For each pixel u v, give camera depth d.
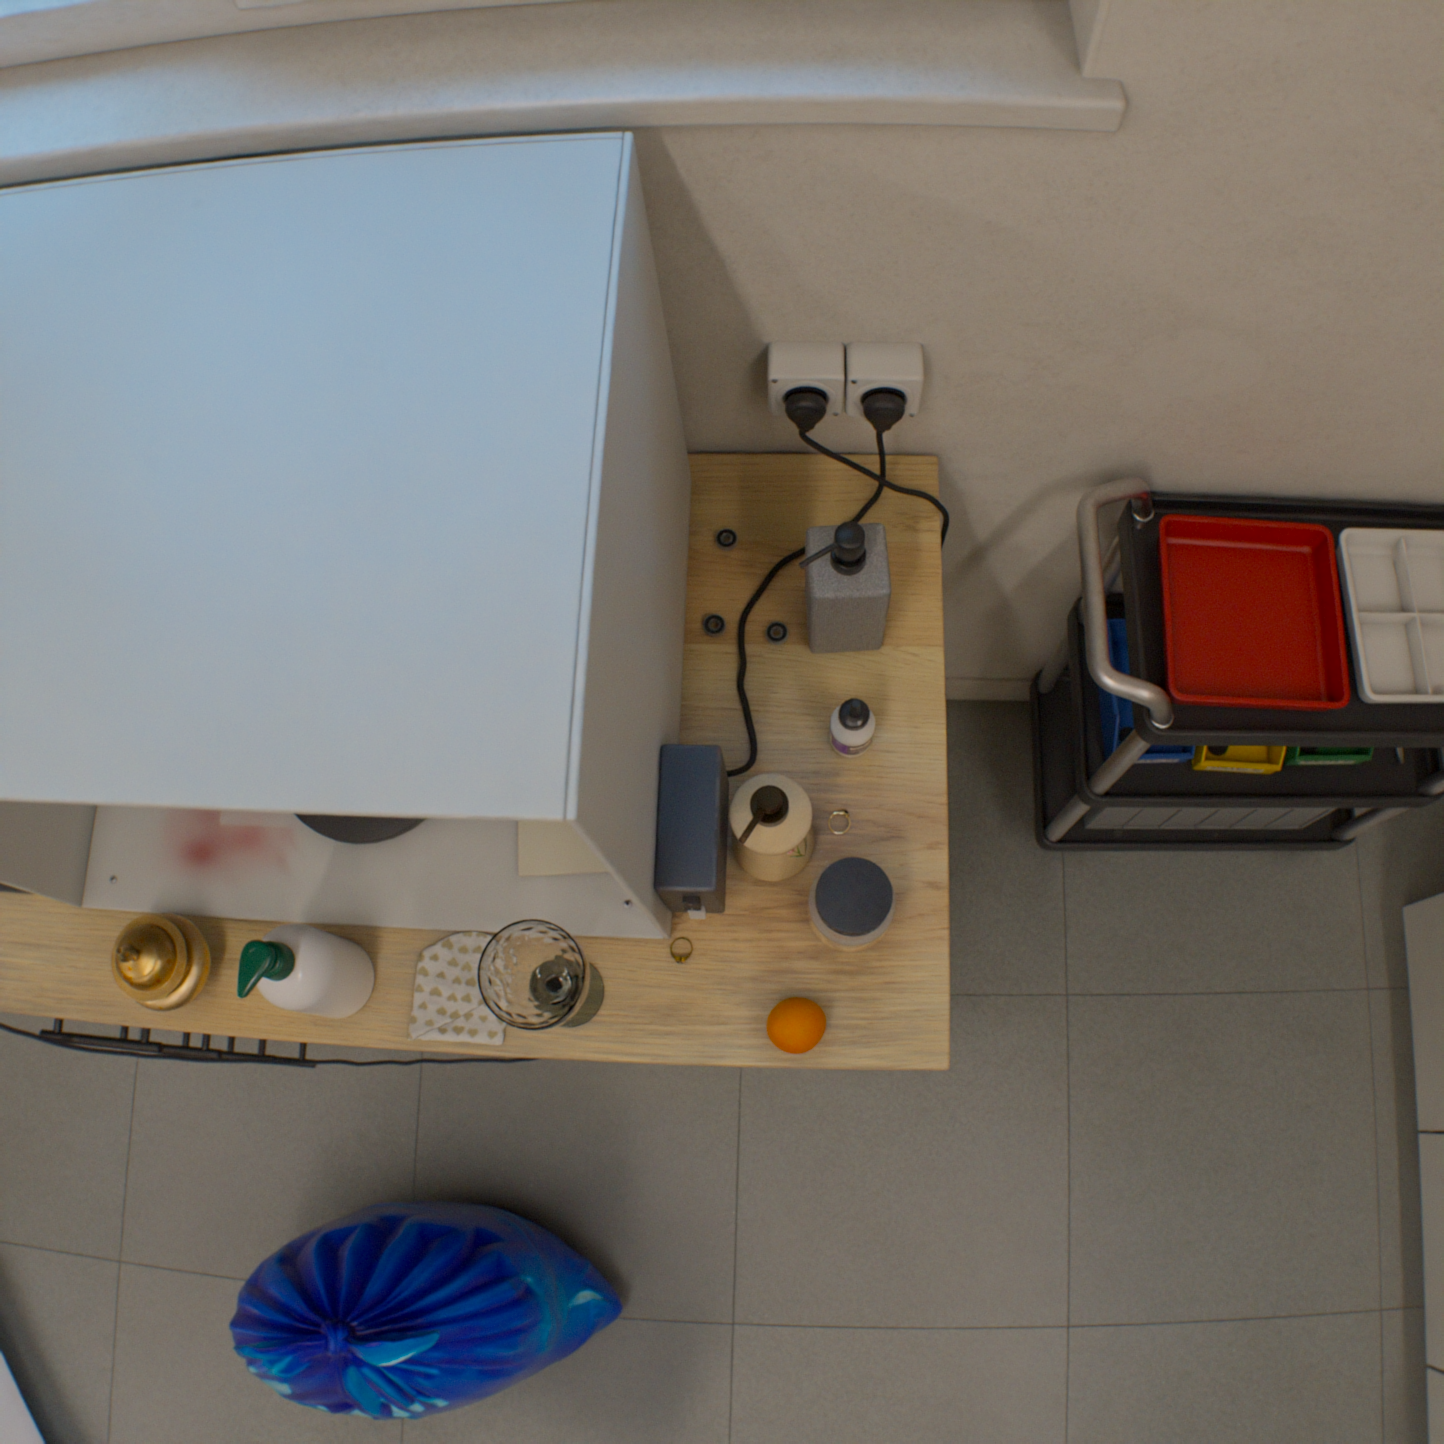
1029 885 1.878
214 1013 1.086
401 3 0.786
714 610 1.184
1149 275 0.943
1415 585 1.245
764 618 1.179
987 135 0.807
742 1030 1.060
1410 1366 1.608
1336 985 1.798
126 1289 1.744
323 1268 1.411
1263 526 1.239
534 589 0.665
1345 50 0.697
